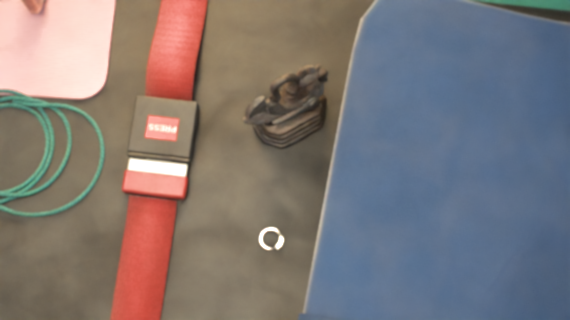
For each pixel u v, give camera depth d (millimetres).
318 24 981
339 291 824
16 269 930
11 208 945
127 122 962
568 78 872
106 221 939
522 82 873
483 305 821
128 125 961
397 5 889
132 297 916
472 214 843
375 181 851
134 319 911
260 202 939
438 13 887
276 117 918
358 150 859
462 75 874
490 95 870
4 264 932
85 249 933
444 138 861
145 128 941
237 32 982
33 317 919
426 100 869
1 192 940
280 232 932
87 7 988
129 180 933
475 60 877
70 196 946
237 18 985
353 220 841
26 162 955
